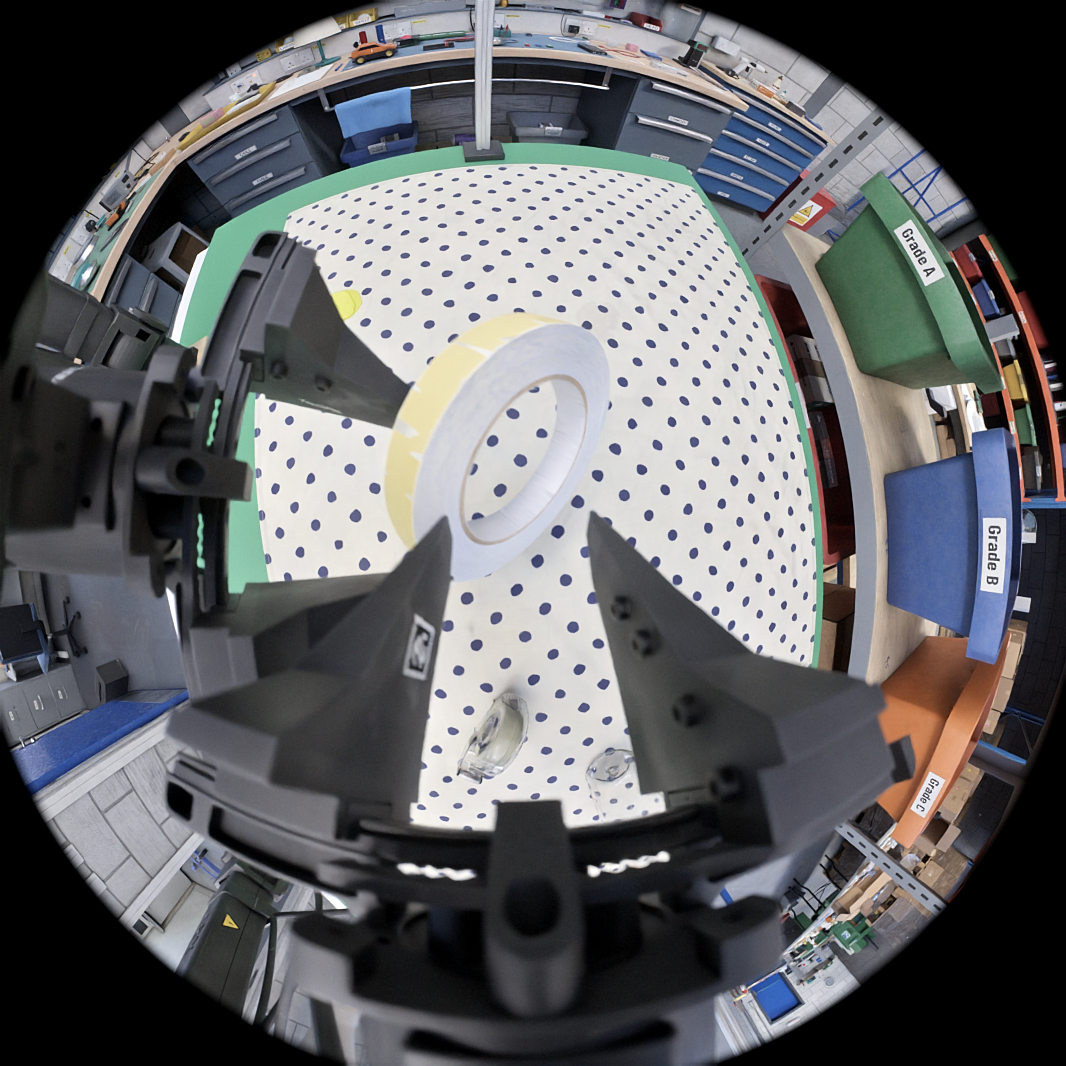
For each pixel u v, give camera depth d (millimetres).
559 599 294
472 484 283
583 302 285
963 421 532
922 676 264
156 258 389
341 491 272
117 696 892
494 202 269
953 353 117
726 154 767
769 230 297
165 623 1051
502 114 804
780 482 314
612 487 295
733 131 592
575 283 283
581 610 297
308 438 267
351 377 78
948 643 274
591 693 301
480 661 290
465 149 248
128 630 1007
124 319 97
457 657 288
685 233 292
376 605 63
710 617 58
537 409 286
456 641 287
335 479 271
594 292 286
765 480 311
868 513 316
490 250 273
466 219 268
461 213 267
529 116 771
